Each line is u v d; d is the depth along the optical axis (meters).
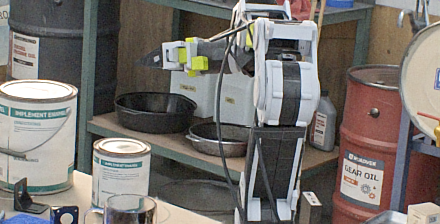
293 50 1.515
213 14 3.647
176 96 4.295
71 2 4.231
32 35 4.281
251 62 1.686
